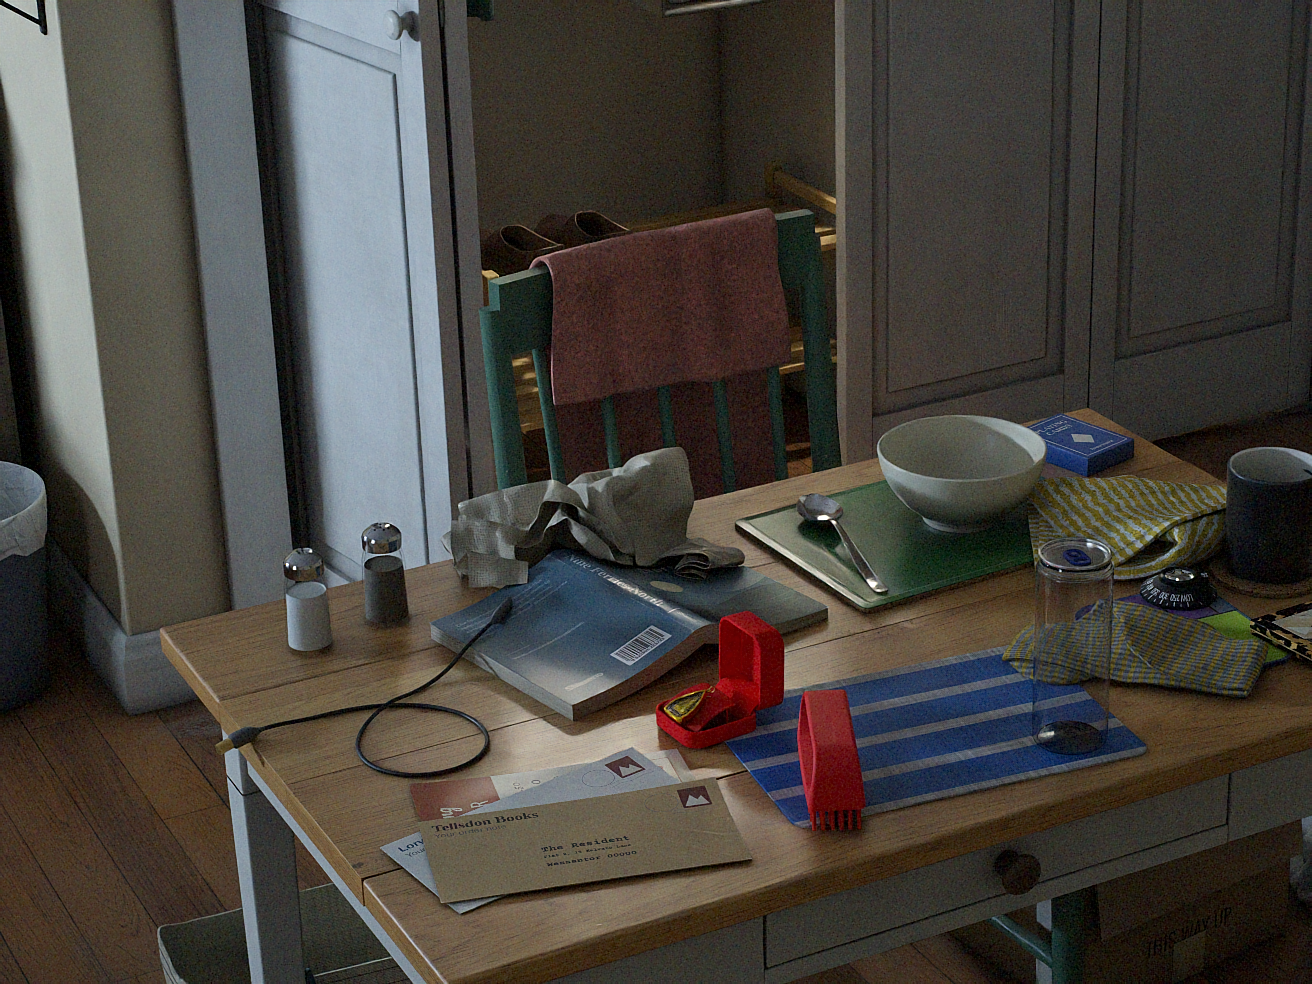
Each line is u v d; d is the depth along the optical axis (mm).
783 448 3026
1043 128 4282
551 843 2089
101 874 3504
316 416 3809
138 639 3849
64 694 3938
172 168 3647
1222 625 2380
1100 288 4432
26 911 3432
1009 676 2313
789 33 4619
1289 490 2402
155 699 3883
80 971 3310
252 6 3639
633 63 4787
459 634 2384
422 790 2170
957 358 4359
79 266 3669
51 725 3858
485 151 4719
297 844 3555
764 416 3056
